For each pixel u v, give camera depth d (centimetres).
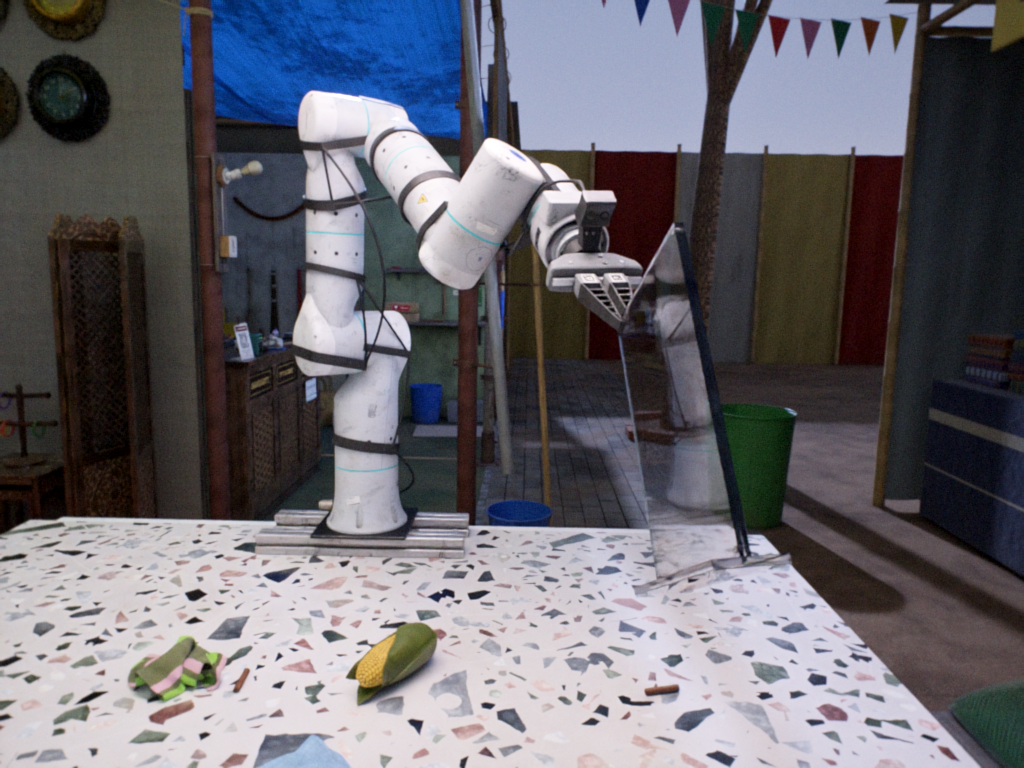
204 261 314.9
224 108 533.0
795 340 1134.1
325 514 152.6
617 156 1104.8
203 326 319.8
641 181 1108.9
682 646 108.7
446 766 81.2
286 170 630.5
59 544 143.9
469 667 101.7
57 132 307.0
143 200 312.9
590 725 89.1
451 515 153.7
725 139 551.6
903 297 403.1
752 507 376.3
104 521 158.3
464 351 318.1
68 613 115.3
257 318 649.3
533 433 598.9
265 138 663.3
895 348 407.1
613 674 100.6
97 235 290.6
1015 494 322.7
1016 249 396.3
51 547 142.3
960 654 254.5
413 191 111.9
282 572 132.6
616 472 483.8
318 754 79.6
